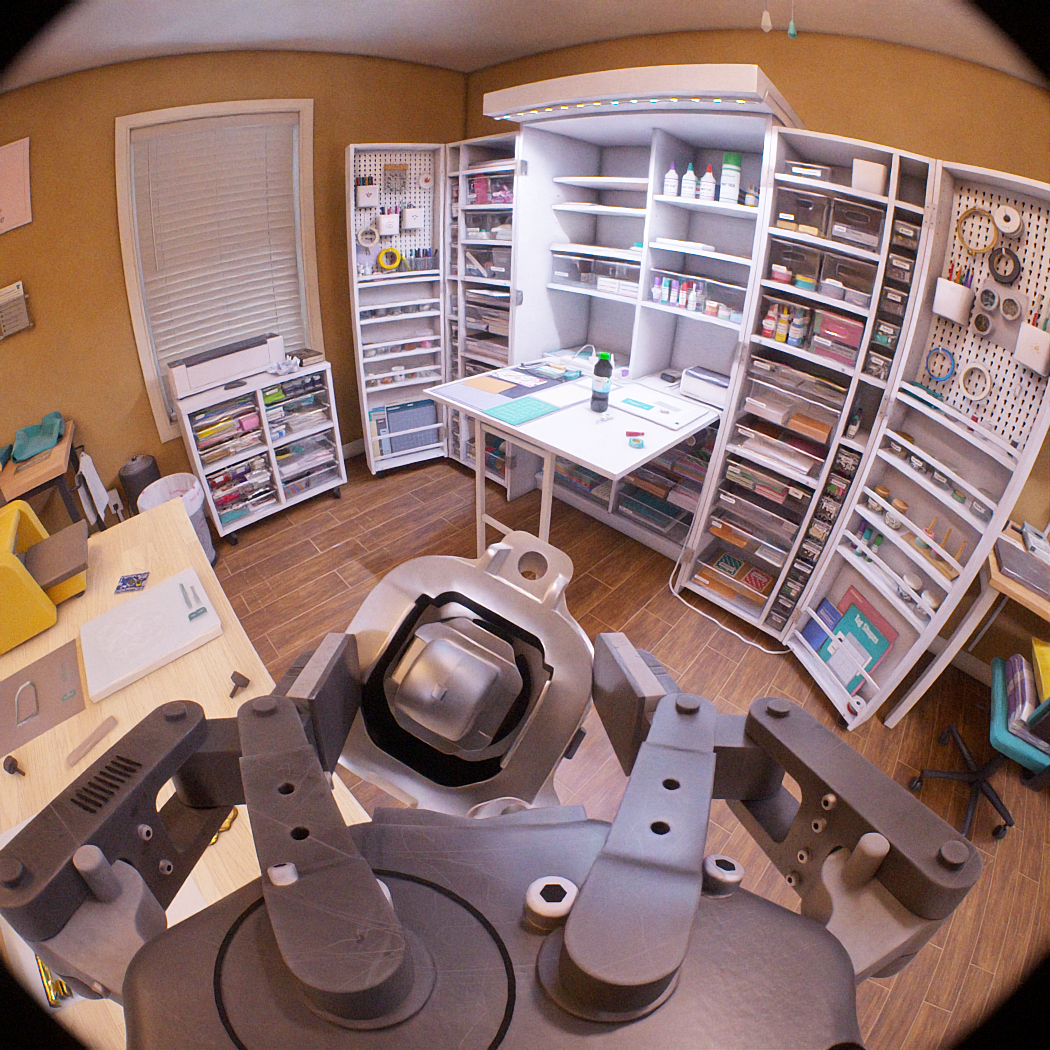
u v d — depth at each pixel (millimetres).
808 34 917
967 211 666
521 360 2097
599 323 2280
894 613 1200
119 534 694
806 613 1514
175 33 812
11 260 953
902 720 1328
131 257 1403
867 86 906
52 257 1110
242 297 1961
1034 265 543
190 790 66
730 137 1222
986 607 946
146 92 1012
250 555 2026
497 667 121
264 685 485
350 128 1825
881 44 751
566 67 1673
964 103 670
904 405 1058
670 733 77
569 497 2467
